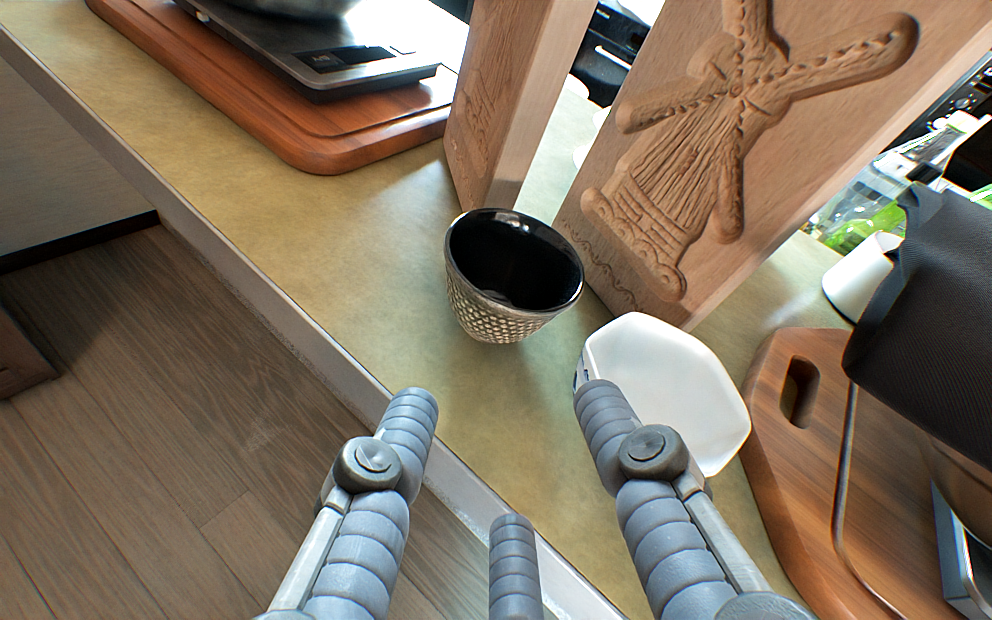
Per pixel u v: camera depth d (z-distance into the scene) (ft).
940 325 0.506
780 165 0.665
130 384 3.657
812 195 0.639
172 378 3.786
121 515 3.084
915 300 0.526
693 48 0.735
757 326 1.167
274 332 4.281
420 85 1.369
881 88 0.552
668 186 0.853
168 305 4.213
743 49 0.691
